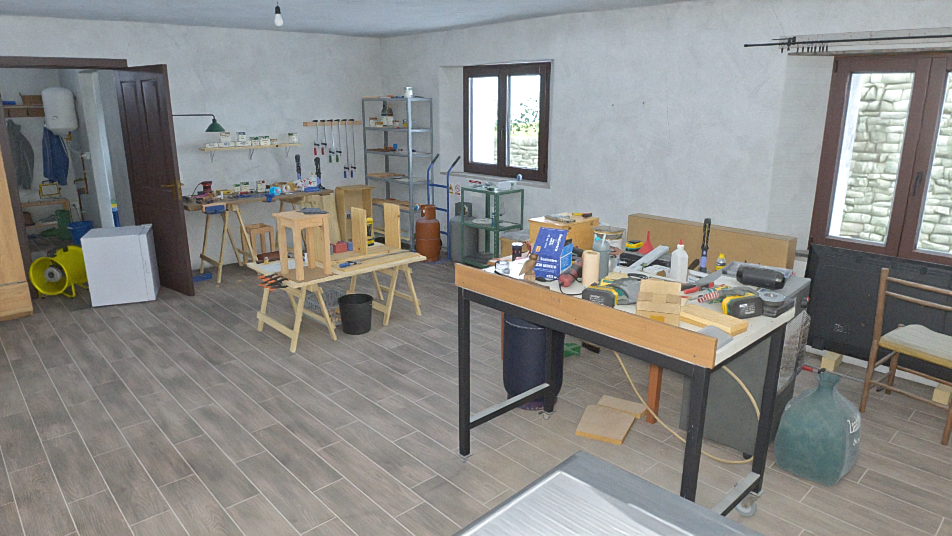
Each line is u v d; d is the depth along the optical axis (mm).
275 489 2790
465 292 2719
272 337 4592
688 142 4717
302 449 3115
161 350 4340
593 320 2216
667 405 3574
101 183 7456
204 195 6023
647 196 5074
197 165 6226
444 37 6541
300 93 6834
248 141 6407
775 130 4225
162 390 3739
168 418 3408
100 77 6306
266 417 3429
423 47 6818
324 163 7212
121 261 5215
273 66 6561
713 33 4415
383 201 7415
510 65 6162
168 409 3508
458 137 6886
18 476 2854
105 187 7495
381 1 4532
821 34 3882
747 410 2939
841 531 2504
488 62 6135
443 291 5710
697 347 1924
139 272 5291
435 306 5294
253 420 3396
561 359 3497
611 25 5028
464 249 6469
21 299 4867
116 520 2564
